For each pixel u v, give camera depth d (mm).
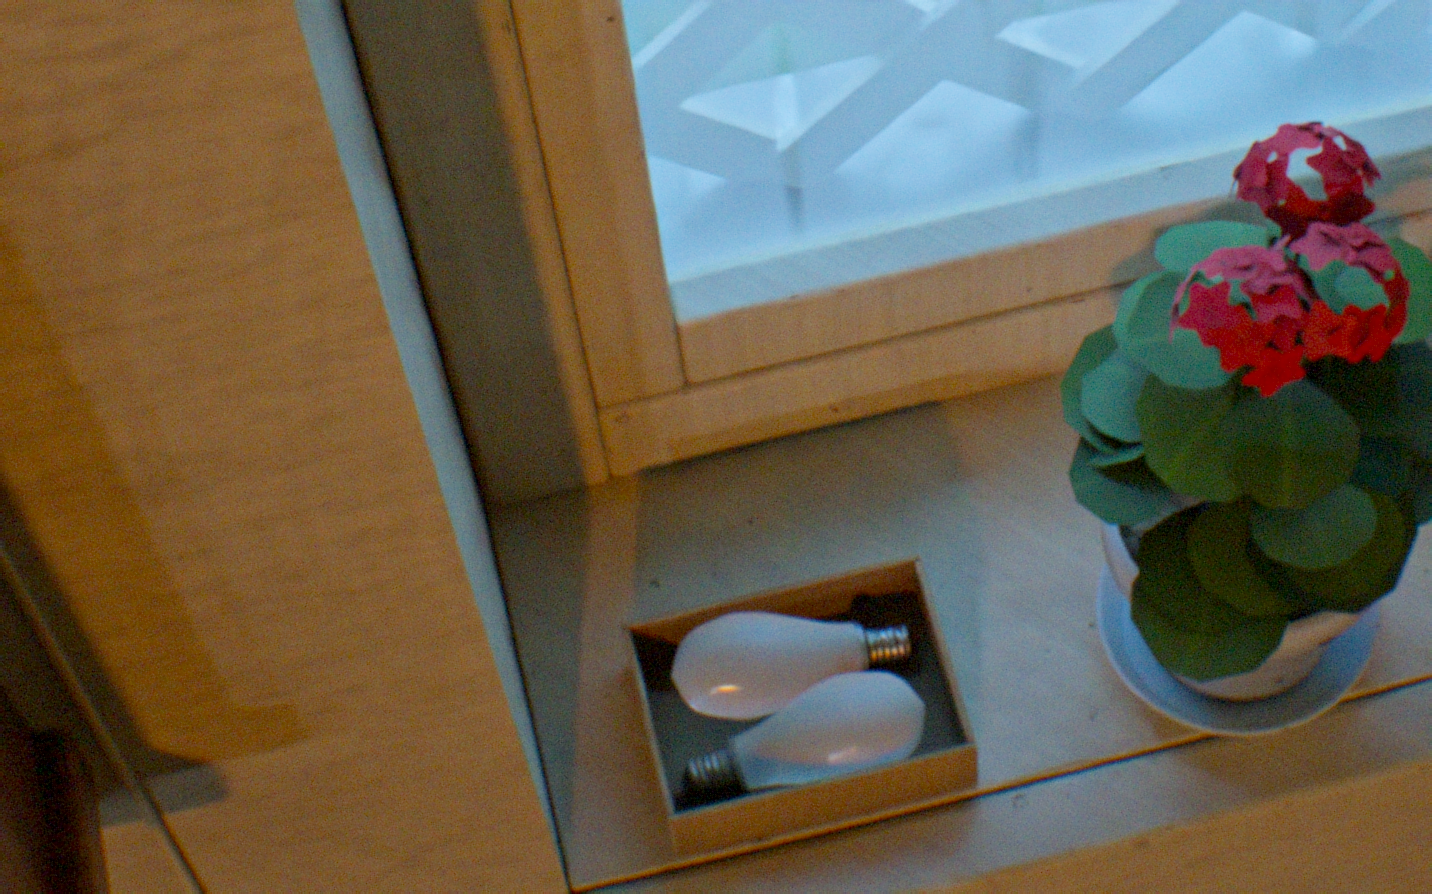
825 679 1224
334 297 850
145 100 765
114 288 823
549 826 1167
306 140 793
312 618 985
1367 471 1118
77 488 894
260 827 1094
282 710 1029
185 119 775
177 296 832
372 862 1139
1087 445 1124
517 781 1113
